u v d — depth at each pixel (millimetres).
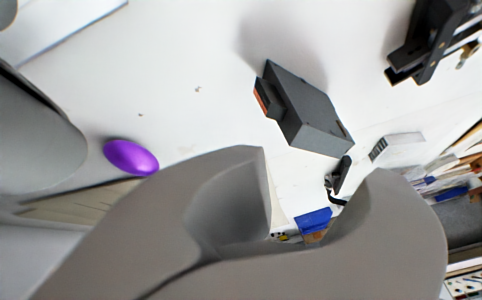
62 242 283
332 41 128
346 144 160
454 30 117
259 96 125
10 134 54
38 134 59
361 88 175
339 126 157
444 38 121
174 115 151
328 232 98
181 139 177
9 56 90
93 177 195
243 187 59
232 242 65
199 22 101
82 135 75
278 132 203
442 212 1066
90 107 128
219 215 51
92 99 124
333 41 128
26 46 89
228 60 123
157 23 97
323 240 109
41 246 259
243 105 159
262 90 120
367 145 285
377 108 208
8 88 54
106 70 111
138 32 98
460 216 1053
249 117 173
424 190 700
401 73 144
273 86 128
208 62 121
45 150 62
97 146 160
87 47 99
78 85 114
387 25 128
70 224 279
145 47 105
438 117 261
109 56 105
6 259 224
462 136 349
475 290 678
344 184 441
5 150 55
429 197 972
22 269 232
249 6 100
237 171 51
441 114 256
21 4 77
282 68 135
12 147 55
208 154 55
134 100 131
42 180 66
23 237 247
